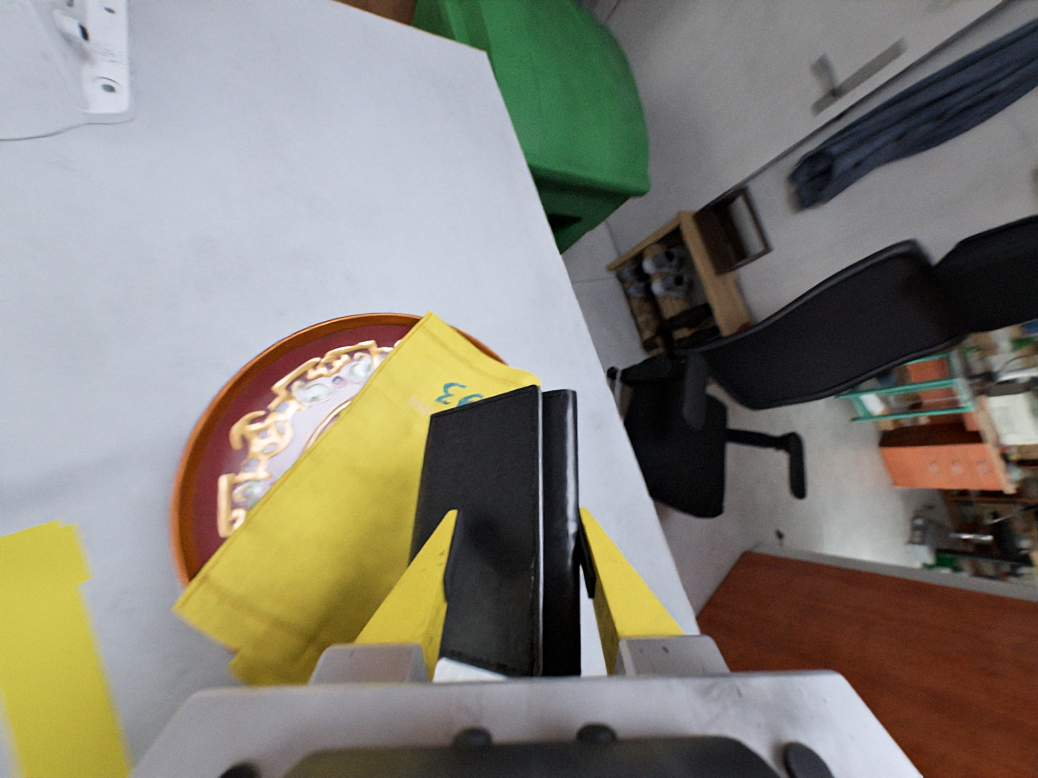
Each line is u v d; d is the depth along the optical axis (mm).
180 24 329
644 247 1728
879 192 1264
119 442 249
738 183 1471
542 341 476
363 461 255
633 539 483
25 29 224
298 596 213
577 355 505
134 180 286
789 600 1580
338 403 261
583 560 122
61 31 252
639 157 827
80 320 252
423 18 743
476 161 486
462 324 416
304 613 209
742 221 1622
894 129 1098
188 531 193
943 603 1320
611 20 1672
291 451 239
